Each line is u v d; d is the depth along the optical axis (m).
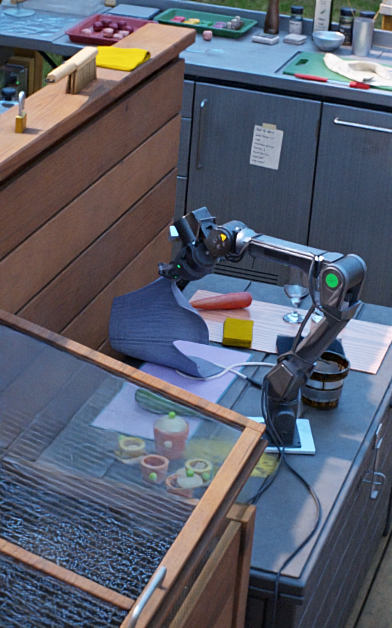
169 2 5.529
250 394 3.434
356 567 3.652
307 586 2.789
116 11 5.438
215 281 4.009
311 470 3.142
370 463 3.523
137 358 3.531
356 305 3.065
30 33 5.149
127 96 3.545
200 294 3.914
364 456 3.232
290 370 3.139
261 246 3.102
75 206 3.315
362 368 3.590
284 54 5.137
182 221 3.213
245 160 5.021
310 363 3.133
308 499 3.034
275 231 5.079
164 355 3.478
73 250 3.355
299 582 2.774
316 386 3.363
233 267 5.170
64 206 3.270
